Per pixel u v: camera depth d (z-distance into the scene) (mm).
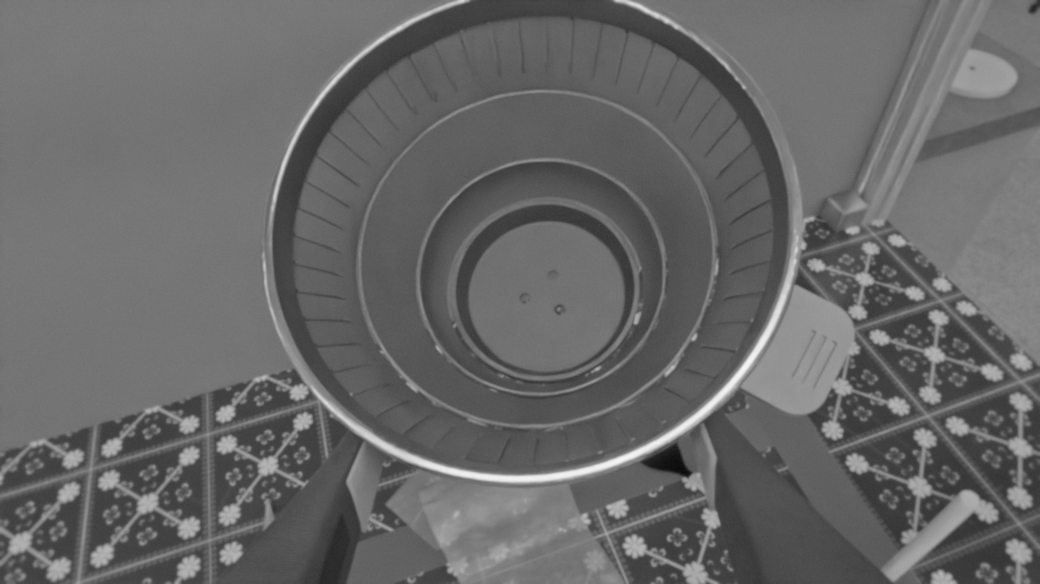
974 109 831
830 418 529
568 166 237
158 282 478
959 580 444
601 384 208
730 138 186
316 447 536
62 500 516
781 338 153
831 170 638
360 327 196
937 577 446
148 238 450
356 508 156
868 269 631
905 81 568
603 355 230
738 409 539
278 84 404
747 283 174
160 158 413
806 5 489
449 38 203
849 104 580
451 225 244
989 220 1918
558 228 258
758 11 479
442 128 219
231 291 506
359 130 203
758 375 151
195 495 513
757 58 510
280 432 546
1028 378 544
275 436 544
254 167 438
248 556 132
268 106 411
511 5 196
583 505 492
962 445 508
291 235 186
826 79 550
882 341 576
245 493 512
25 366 493
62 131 382
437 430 174
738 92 177
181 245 462
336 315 190
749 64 512
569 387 224
